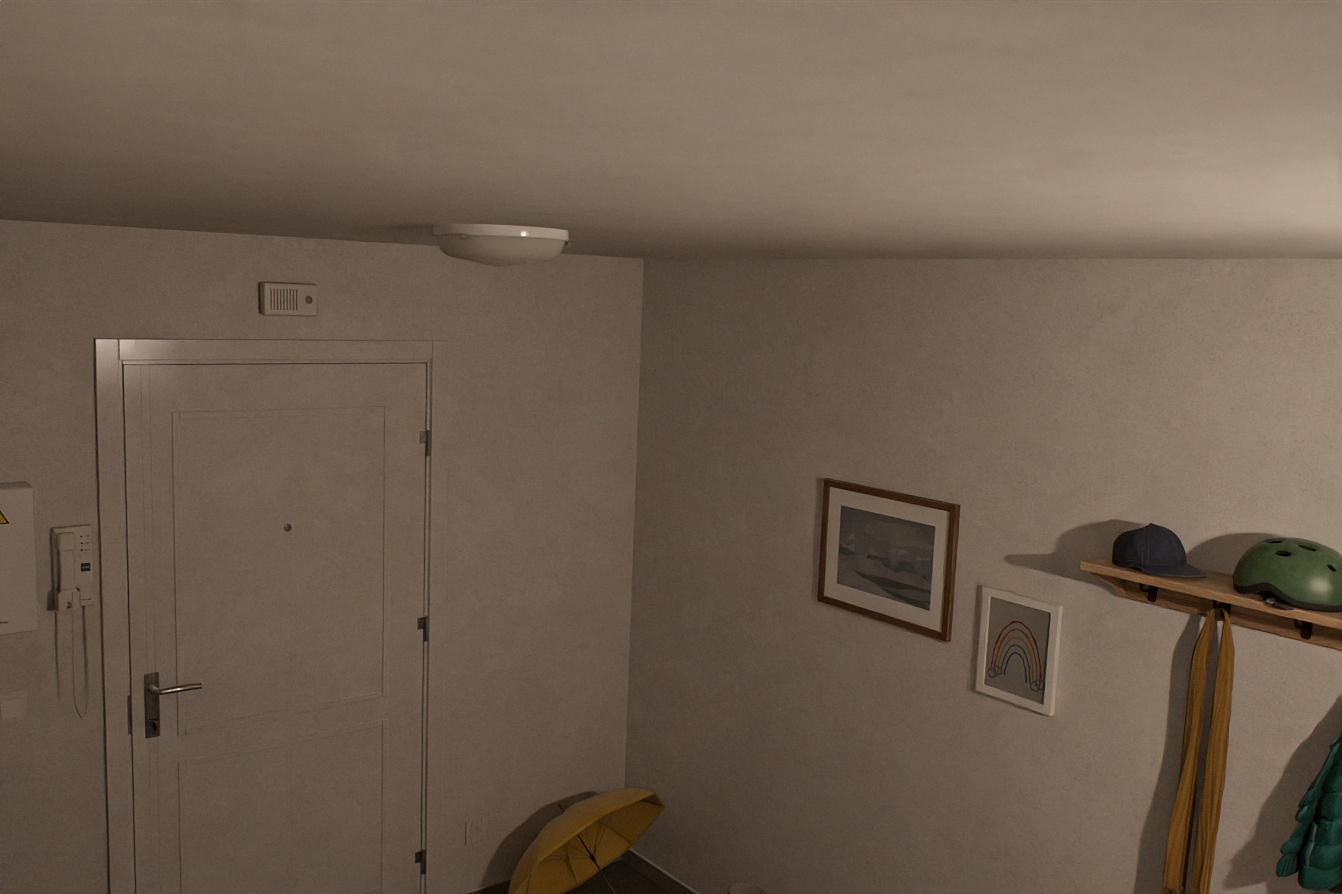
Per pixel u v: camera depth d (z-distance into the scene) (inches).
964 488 130.65
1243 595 99.65
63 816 135.01
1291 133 32.50
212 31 24.49
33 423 127.68
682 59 25.52
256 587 145.33
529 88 29.97
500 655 168.66
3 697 129.20
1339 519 99.82
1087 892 121.08
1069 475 120.11
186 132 41.99
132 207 91.26
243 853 148.91
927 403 134.11
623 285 173.21
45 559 130.23
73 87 32.69
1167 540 106.61
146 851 141.37
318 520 149.11
